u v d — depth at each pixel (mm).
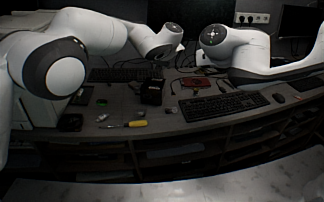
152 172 773
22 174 507
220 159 852
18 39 199
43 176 548
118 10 972
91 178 629
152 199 355
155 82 805
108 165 631
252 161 1121
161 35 593
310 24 1454
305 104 1076
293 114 987
